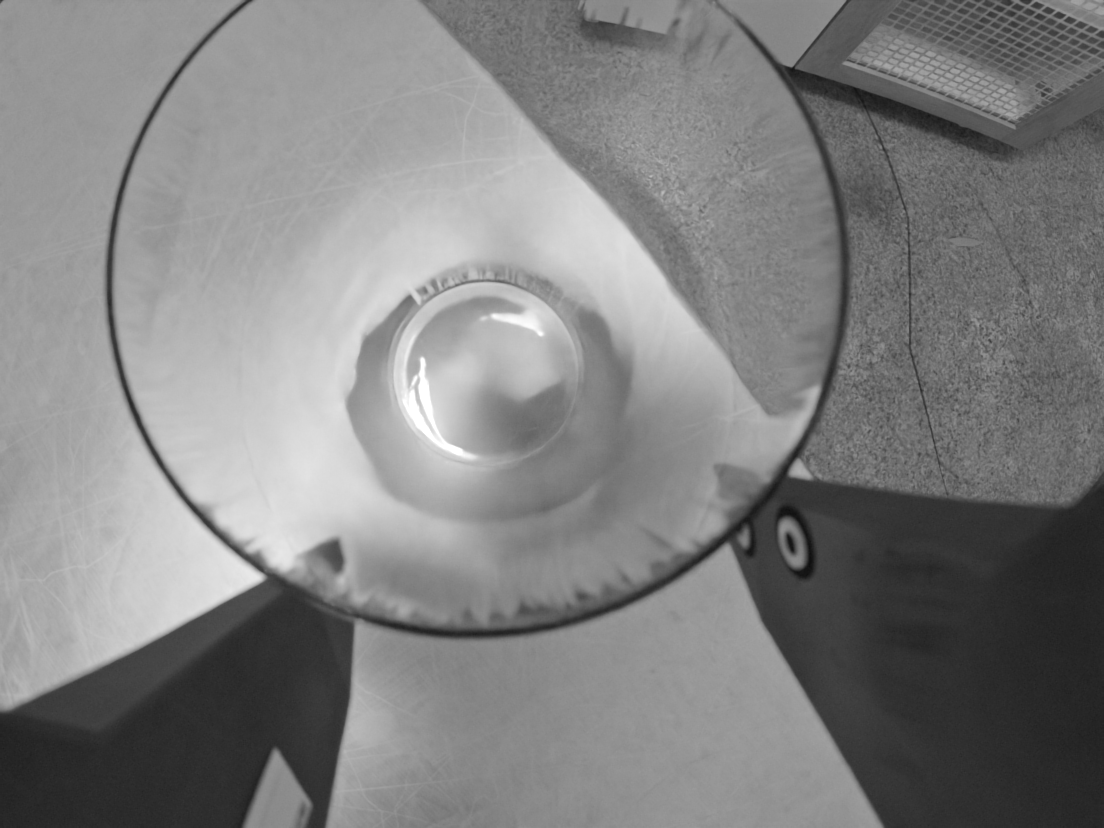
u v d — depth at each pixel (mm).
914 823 62
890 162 1141
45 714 51
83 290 225
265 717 72
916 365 1130
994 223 1152
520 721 231
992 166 1156
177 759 56
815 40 953
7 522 220
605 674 233
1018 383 1144
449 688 229
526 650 231
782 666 237
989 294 1145
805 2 859
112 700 54
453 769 228
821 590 76
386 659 228
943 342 1135
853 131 1137
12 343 222
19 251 223
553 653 232
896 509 68
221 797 61
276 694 75
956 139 1152
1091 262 1167
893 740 65
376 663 228
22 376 222
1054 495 1143
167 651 65
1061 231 1163
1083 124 1179
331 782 82
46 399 223
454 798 228
